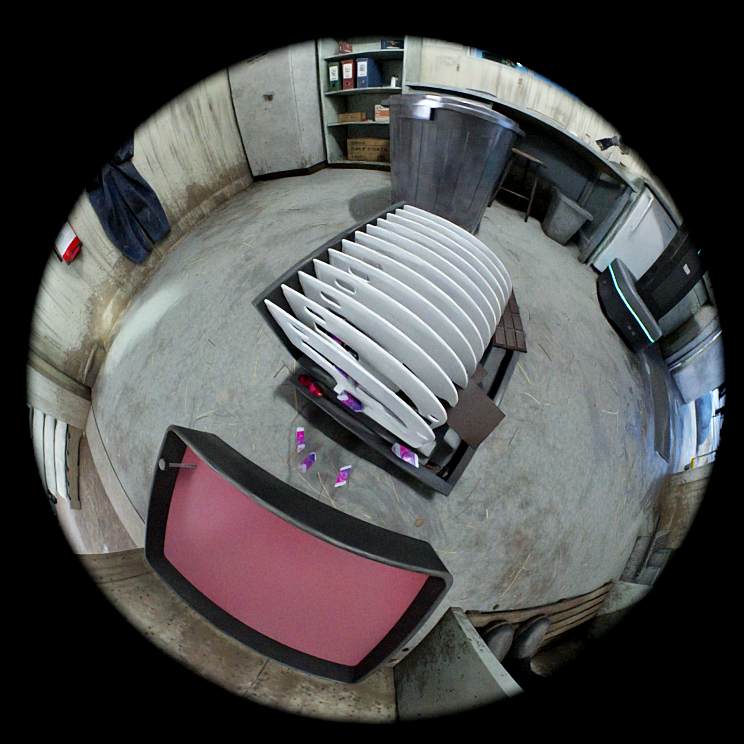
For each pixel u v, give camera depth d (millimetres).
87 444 336
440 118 232
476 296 293
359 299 282
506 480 406
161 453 274
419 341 276
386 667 179
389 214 315
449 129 260
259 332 538
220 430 440
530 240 774
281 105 401
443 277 271
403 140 360
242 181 1018
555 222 705
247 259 665
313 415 458
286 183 1021
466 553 346
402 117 259
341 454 432
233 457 365
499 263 320
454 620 232
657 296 274
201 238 797
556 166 528
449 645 166
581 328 575
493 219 817
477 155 325
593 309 626
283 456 427
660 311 291
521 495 389
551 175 625
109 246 324
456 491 403
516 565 317
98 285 371
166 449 287
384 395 236
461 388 299
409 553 275
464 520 378
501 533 358
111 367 503
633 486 331
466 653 117
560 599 218
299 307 271
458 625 209
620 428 429
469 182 430
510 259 682
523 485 398
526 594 268
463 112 181
